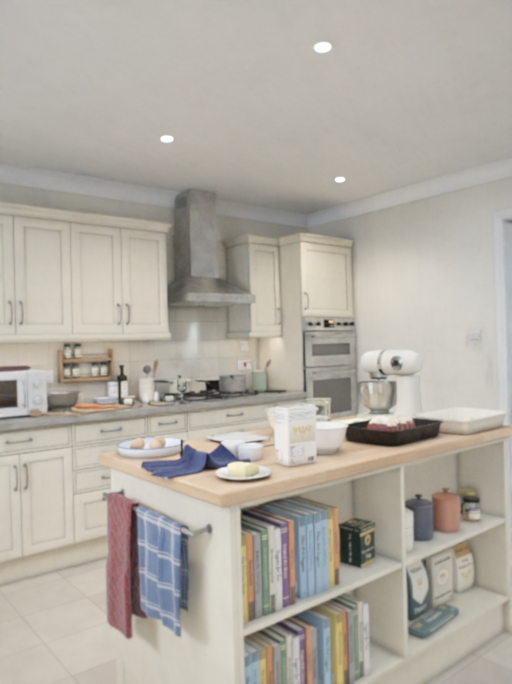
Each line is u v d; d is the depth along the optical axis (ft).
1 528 10.161
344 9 6.664
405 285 14.904
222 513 5.147
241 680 5.101
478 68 8.207
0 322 11.036
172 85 8.514
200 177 13.247
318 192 14.853
